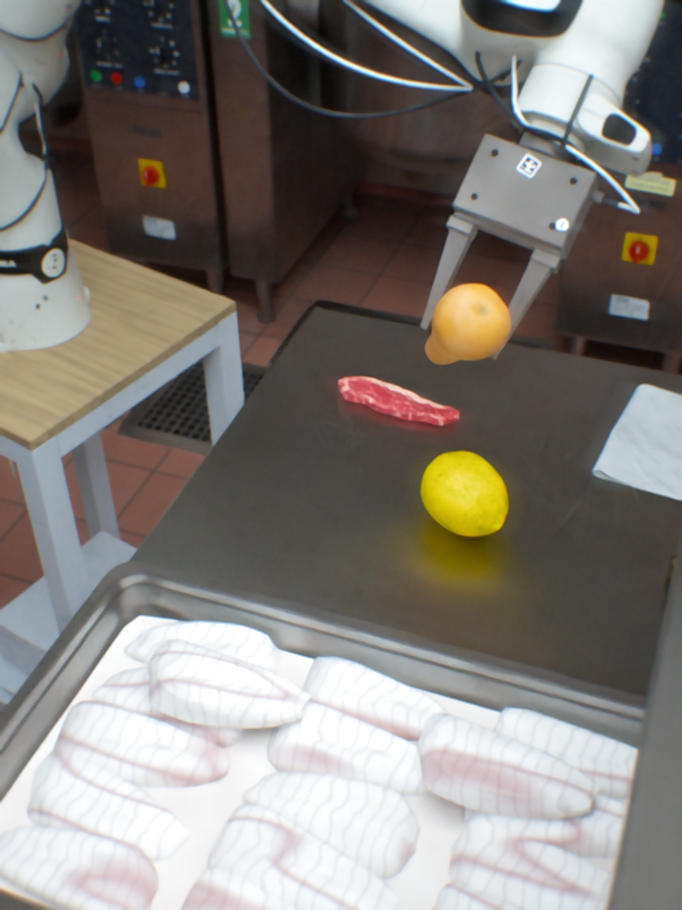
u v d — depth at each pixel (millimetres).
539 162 1020
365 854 803
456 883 786
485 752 832
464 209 1033
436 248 3371
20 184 1394
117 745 873
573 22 1004
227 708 876
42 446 1386
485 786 813
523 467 1165
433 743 840
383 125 2546
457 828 835
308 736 879
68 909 783
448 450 1189
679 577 425
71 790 844
